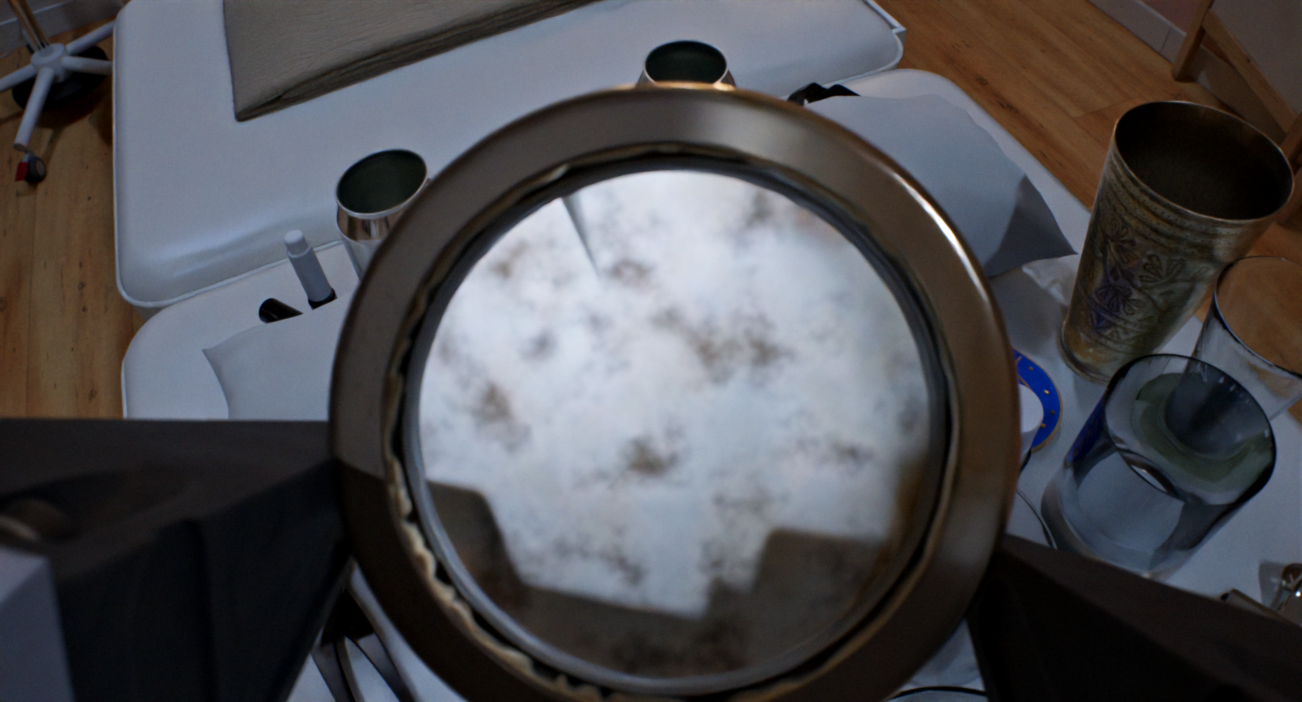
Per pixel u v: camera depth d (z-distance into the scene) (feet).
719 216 0.266
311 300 1.889
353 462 0.255
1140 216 1.389
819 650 0.262
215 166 2.282
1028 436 1.362
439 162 2.253
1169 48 5.734
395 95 2.424
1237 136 1.462
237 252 2.123
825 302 0.263
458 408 0.274
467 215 0.253
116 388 4.389
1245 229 1.310
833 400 0.263
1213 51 5.443
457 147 2.282
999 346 0.241
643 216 0.269
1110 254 1.501
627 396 0.269
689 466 0.268
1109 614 0.225
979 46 5.909
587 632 0.270
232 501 0.187
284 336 1.506
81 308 4.751
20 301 4.810
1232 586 1.461
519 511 0.272
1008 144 2.219
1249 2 4.796
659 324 0.269
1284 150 4.610
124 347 4.558
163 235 2.137
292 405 1.381
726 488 0.267
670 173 0.268
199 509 0.175
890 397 0.261
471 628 0.257
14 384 4.432
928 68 5.758
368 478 0.255
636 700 0.260
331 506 0.259
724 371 0.267
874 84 2.384
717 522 0.267
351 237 1.631
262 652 0.223
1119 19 6.053
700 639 0.268
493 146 0.252
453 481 0.274
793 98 2.169
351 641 1.481
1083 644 0.234
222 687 0.192
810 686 0.245
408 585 0.254
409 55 2.510
